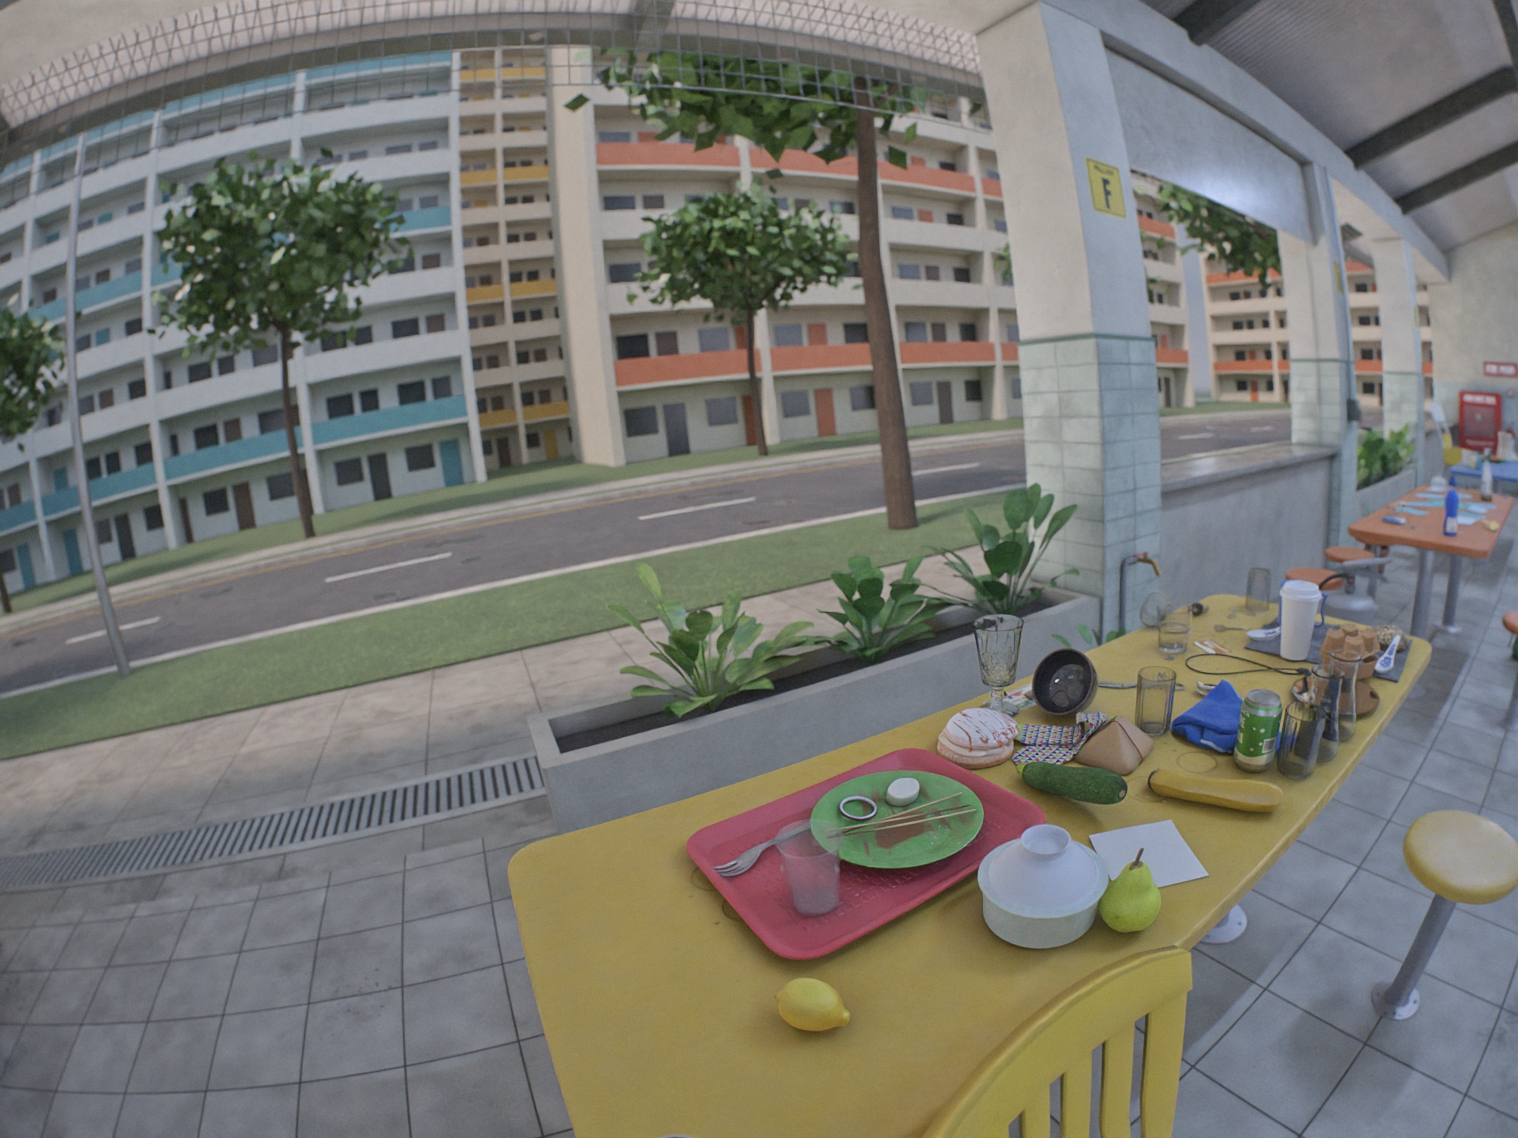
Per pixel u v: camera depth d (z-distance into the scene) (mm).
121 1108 717
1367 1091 735
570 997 604
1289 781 785
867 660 2274
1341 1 2021
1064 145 2116
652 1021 573
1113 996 473
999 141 2387
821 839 823
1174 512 2811
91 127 1294
